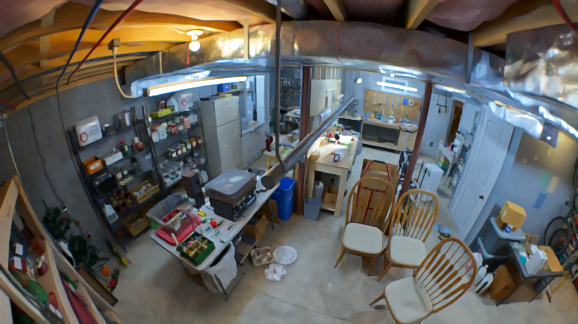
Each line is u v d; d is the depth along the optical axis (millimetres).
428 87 1651
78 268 923
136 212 2448
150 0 426
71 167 1430
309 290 1902
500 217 1530
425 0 418
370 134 6176
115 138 2045
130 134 2278
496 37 401
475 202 2152
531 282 1090
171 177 2795
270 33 1008
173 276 1879
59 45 366
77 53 646
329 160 2786
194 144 3151
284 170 266
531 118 800
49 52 324
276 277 2042
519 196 1415
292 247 2452
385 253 2135
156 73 1498
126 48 1032
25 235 641
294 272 2123
